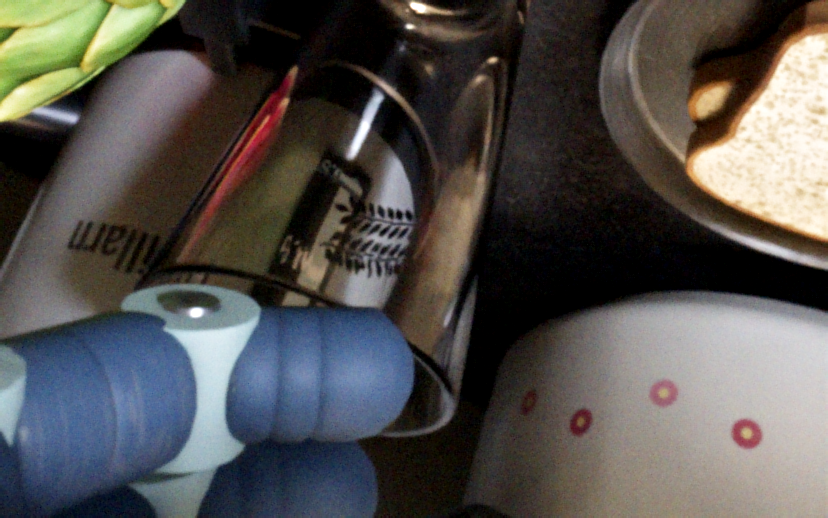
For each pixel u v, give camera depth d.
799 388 0.395
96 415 0.073
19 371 0.070
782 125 0.332
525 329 0.556
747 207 0.370
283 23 0.383
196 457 0.083
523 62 0.391
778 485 0.371
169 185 0.353
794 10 0.330
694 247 0.451
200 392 0.083
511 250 0.498
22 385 0.069
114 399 0.075
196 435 0.083
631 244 0.463
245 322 0.085
